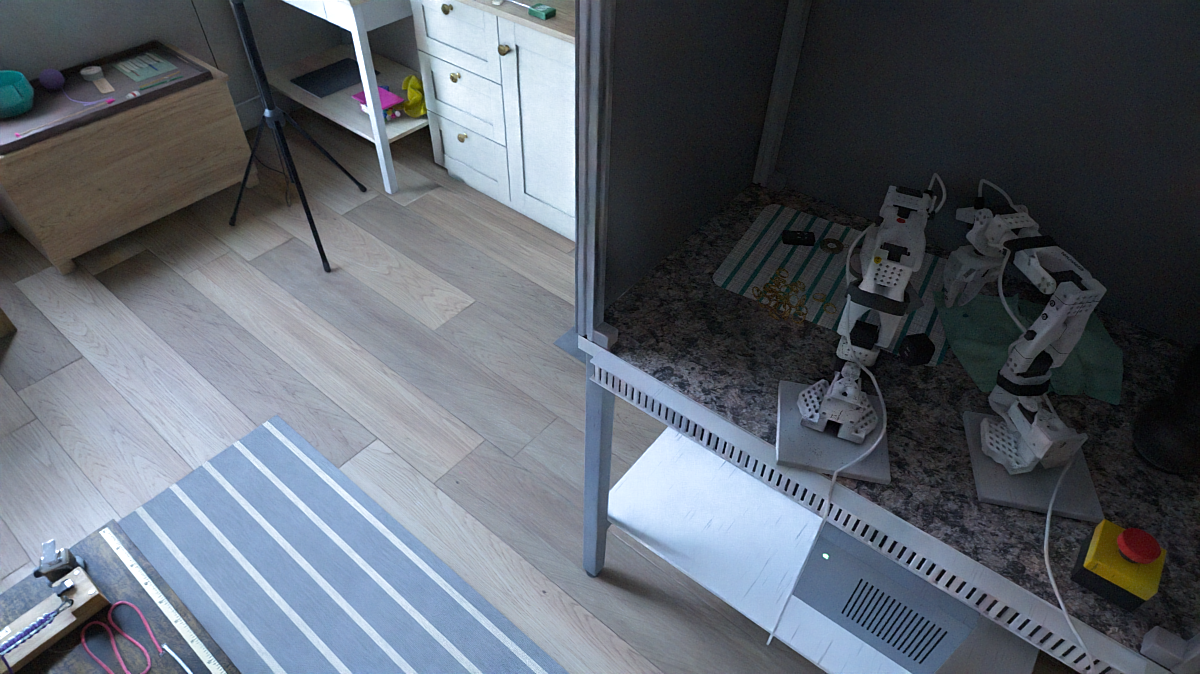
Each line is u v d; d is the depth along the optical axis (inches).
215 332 89.94
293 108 129.72
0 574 67.11
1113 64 40.47
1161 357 45.31
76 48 100.63
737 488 64.23
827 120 52.93
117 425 79.52
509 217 107.99
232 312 92.56
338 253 101.35
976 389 43.19
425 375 85.39
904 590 48.43
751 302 48.39
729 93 47.88
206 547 69.17
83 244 96.88
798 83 52.76
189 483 74.19
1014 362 37.27
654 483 64.47
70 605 44.87
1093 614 33.46
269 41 121.28
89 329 89.99
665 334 46.11
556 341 89.50
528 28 84.35
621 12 34.49
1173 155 41.06
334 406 81.85
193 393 82.90
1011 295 49.29
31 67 97.67
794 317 47.41
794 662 62.51
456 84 99.13
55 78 95.27
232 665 44.50
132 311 92.44
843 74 50.32
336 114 111.70
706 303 48.25
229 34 115.72
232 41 116.59
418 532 70.81
